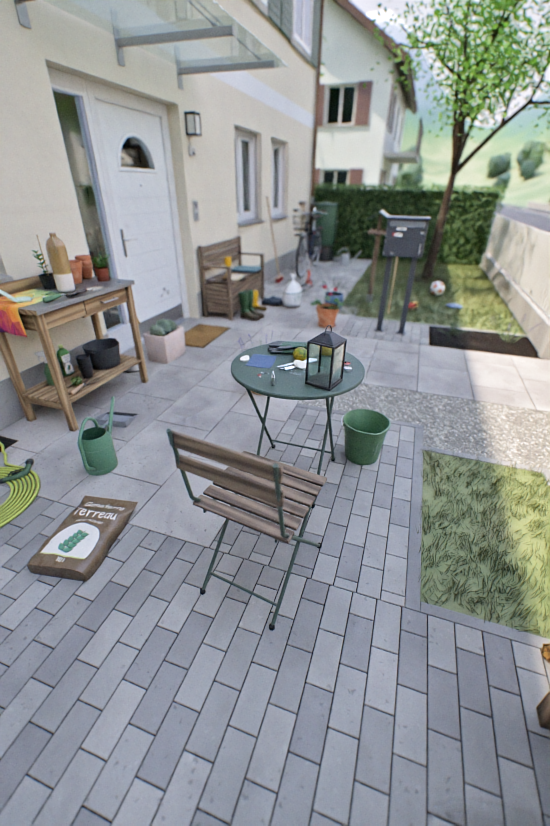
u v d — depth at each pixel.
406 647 1.422
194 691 1.290
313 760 1.139
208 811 1.044
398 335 4.448
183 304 4.781
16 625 1.476
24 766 1.119
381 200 8.632
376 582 1.656
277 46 5.694
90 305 2.591
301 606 1.556
